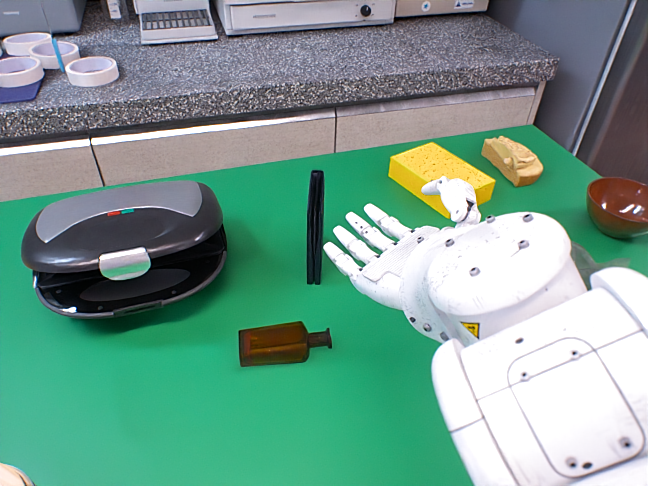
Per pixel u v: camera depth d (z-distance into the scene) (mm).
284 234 768
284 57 1095
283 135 1079
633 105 1161
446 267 271
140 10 1198
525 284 234
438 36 1222
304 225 785
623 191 808
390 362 592
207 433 519
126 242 558
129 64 1047
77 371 573
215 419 532
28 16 1116
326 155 948
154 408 540
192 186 678
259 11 1145
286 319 639
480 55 1130
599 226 768
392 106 1115
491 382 201
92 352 594
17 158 952
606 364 184
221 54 1101
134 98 924
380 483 484
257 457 501
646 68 1101
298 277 697
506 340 214
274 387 563
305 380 571
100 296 597
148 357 590
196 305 654
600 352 187
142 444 509
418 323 343
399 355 600
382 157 946
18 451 500
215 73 1020
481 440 189
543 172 918
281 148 1098
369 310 653
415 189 846
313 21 1193
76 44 1131
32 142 952
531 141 1006
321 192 664
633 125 1203
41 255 546
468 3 1318
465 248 278
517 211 825
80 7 1218
